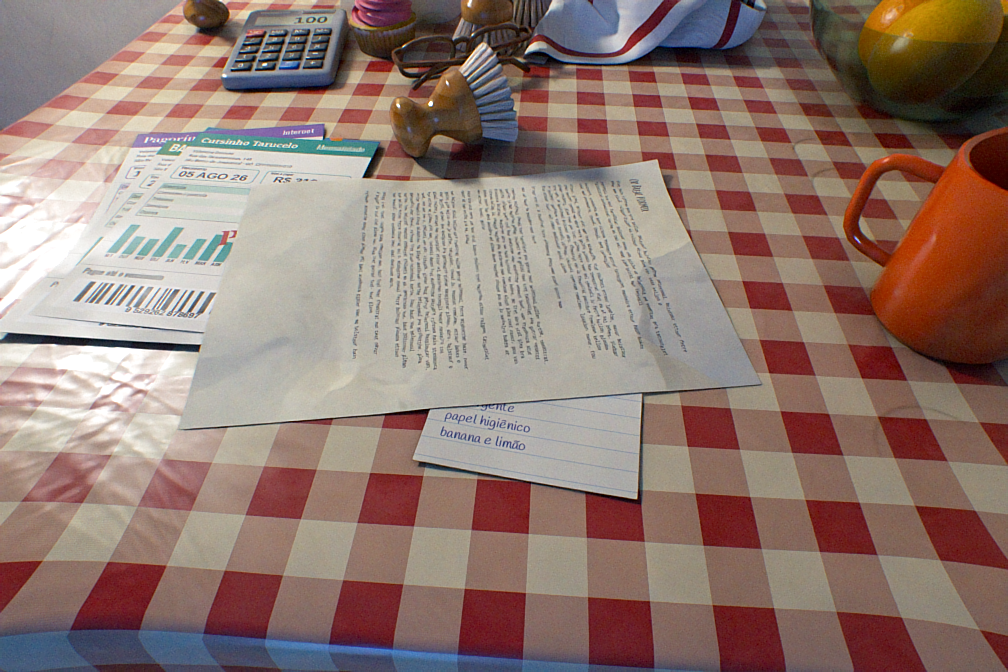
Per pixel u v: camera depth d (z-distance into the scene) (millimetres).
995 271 279
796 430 293
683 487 272
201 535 254
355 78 549
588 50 590
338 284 357
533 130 488
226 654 234
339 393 305
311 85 534
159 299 345
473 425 292
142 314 337
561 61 579
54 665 242
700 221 407
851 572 246
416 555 249
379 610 234
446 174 443
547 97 527
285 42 566
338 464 278
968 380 316
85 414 295
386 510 263
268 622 230
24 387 306
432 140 476
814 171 452
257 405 299
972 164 309
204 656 236
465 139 448
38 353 321
